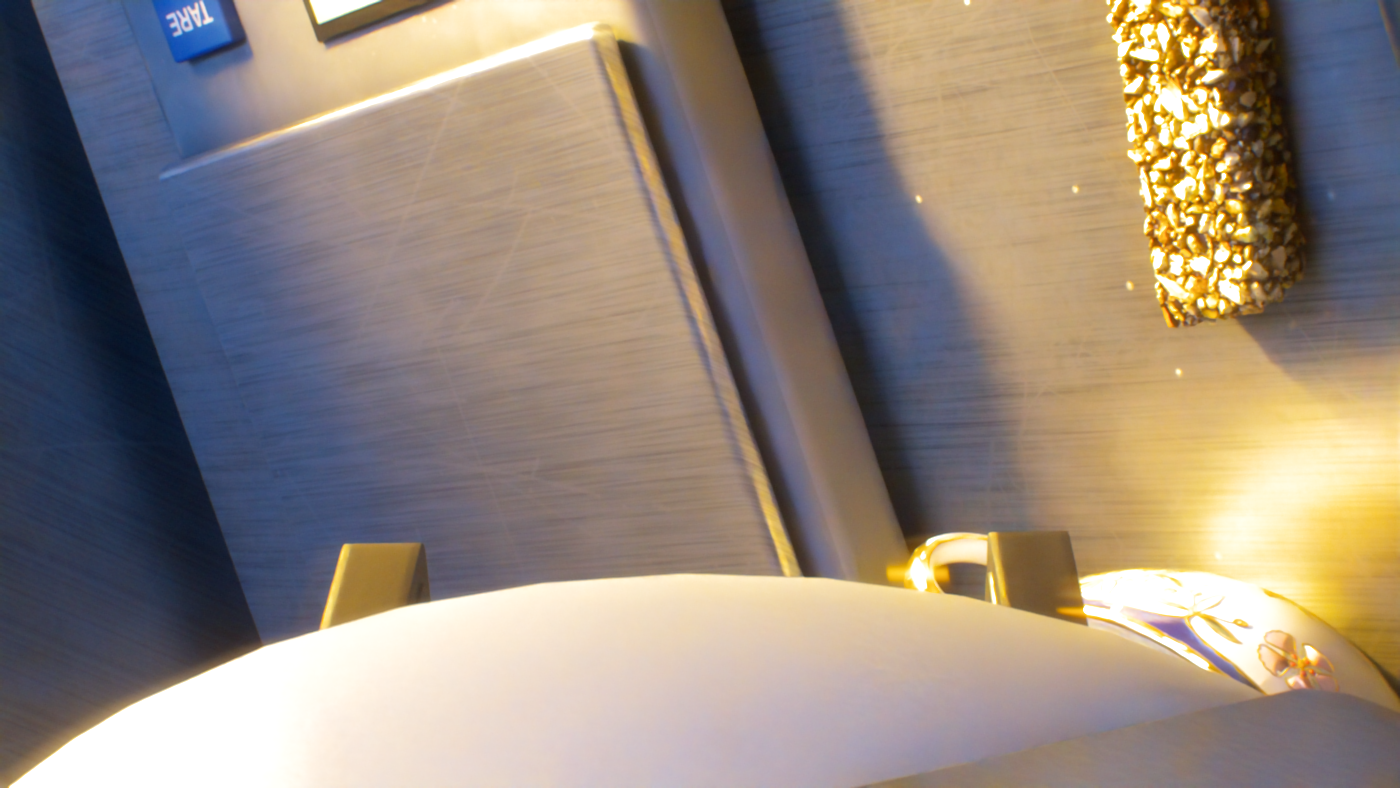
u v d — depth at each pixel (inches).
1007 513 20.73
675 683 3.70
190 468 31.13
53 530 29.97
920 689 3.73
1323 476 18.32
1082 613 5.01
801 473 20.68
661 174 20.22
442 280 22.47
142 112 28.06
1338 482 18.24
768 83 20.92
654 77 20.15
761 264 20.49
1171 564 19.66
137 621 30.61
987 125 19.39
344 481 24.84
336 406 24.45
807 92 20.63
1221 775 3.35
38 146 30.03
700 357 20.37
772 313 20.52
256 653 4.15
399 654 3.92
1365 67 16.86
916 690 3.72
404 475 24.04
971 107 19.44
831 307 21.34
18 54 29.92
